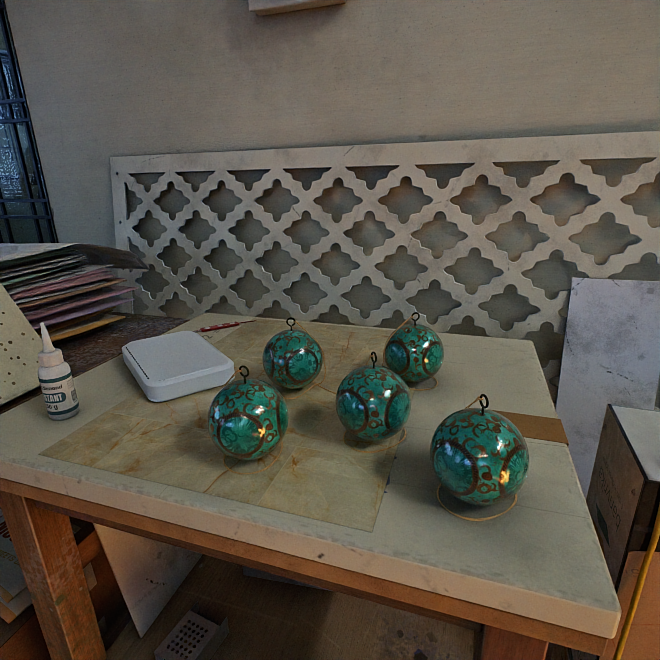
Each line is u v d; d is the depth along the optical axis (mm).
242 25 868
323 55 839
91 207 1130
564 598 271
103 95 1015
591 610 267
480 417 332
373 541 315
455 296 838
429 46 779
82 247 883
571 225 750
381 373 411
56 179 1137
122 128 1027
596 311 754
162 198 1054
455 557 300
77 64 1011
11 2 1013
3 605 739
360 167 884
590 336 761
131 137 1027
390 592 318
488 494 316
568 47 718
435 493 361
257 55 877
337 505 349
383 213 857
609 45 700
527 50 736
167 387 512
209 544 365
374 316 901
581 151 726
